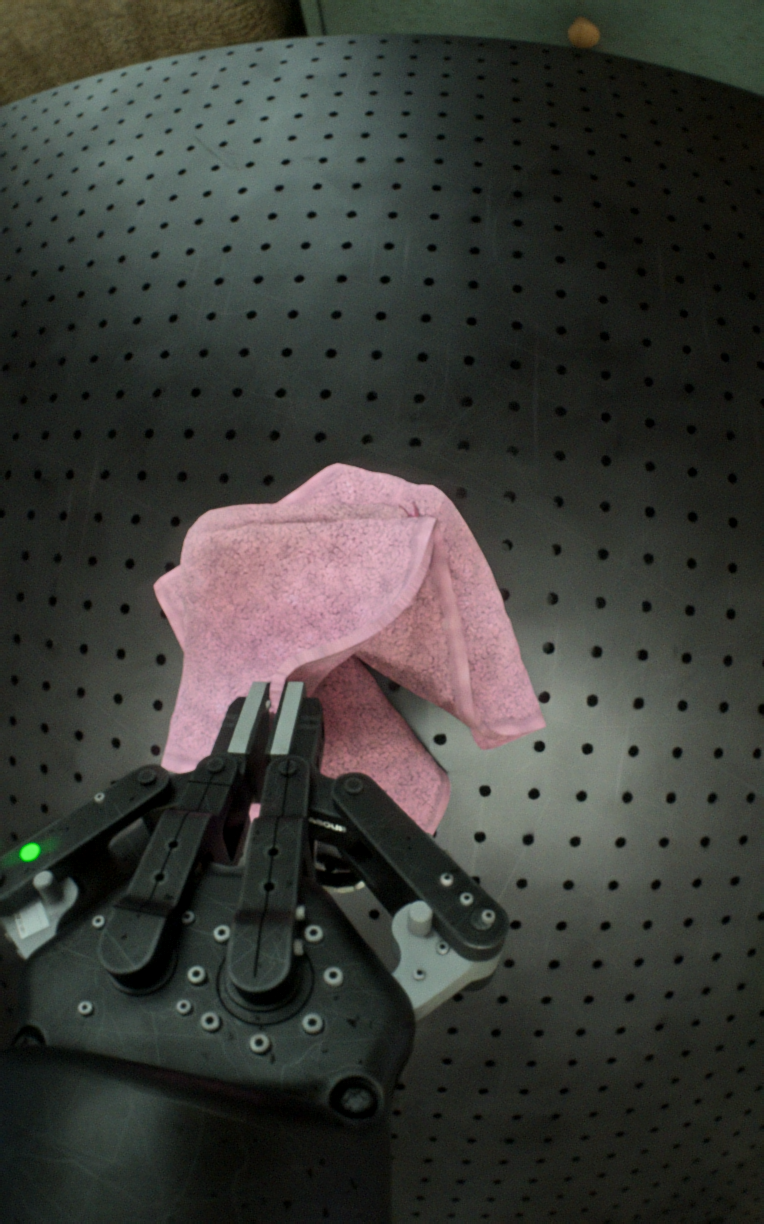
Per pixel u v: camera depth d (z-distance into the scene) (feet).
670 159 0.906
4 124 1.032
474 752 0.854
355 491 0.864
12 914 0.319
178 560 0.901
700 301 0.881
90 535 0.914
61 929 0.326
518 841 0.840
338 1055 0.248
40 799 0.888
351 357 0.907
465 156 0.927
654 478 0.866
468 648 0.838
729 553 0.850
